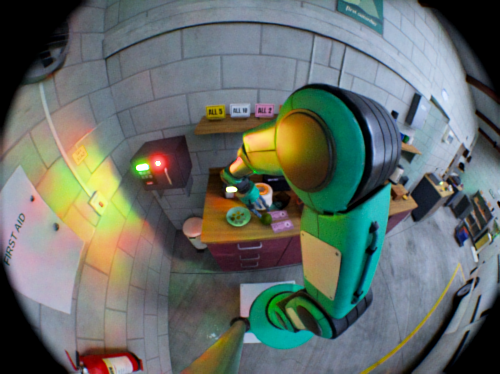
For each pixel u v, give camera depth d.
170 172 0.831
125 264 0.723
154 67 0.530
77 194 0.398
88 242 0.438
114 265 0.609
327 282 0.144
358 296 0.124
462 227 1.258
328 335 0.145
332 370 0.609
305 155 0.110
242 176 0.482
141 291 0.801
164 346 0.714
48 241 0.138
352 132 0.074
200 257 1.567
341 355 0.730
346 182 0.089
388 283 1.241
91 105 0.396
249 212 0.929
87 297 0.292
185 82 0.661
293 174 0.134
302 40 0.526
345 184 0.091
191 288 1.299
